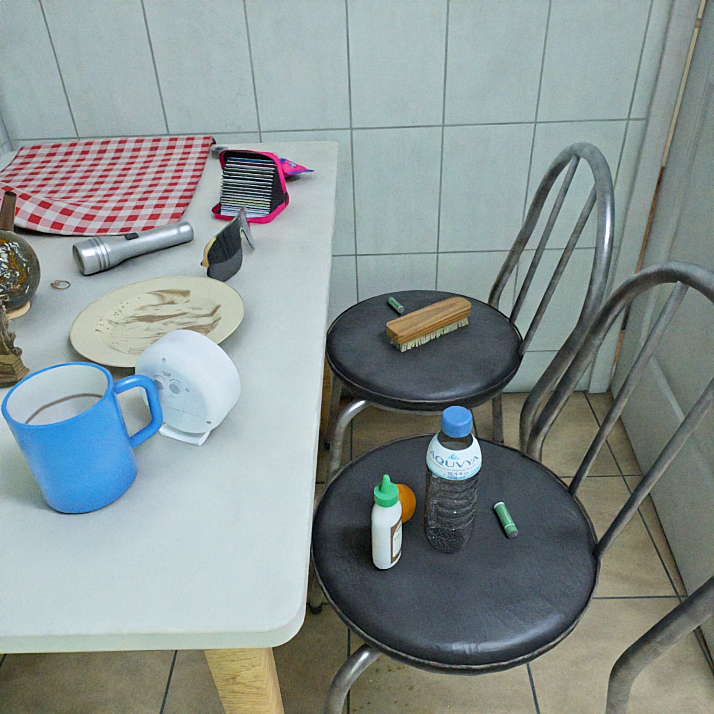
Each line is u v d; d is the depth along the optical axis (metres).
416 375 1.114
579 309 1.670
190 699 1.144
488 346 1.178
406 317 1.181
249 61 1.324
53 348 0.721
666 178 1.435
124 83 1.348
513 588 0.762
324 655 1.203
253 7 1.268
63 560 0.483
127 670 1.192
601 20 1.282
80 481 0.498
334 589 0.780
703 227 1.251
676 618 0.645
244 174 0.993
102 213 1.020
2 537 0.503
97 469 0.500
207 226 0.986
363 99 1.368
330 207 1.032
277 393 0.641
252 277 0.845
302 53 1.316
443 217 1.522
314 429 0.596
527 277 1.208
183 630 0.434
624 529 1.420
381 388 1.100
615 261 1.590
